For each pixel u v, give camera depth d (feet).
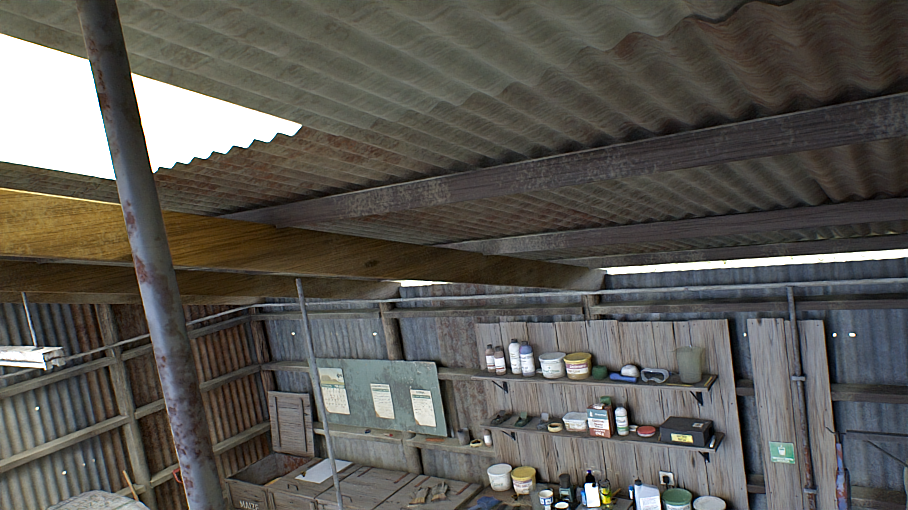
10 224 4.746
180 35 2.818
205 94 3.517
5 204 4.729
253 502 18.401
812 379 11.364
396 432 18.121
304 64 3.124
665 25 2.795
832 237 10.711
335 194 6.572
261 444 20.929
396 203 5.737
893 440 8.350
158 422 18.208
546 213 7.780
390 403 17.465
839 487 8.633
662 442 12.430
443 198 5.432
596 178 4.627
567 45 3.045
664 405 13.023
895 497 11.157
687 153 4.237
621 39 2.970
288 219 6.598
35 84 3.443
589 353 13.790
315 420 20.269
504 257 10.463
